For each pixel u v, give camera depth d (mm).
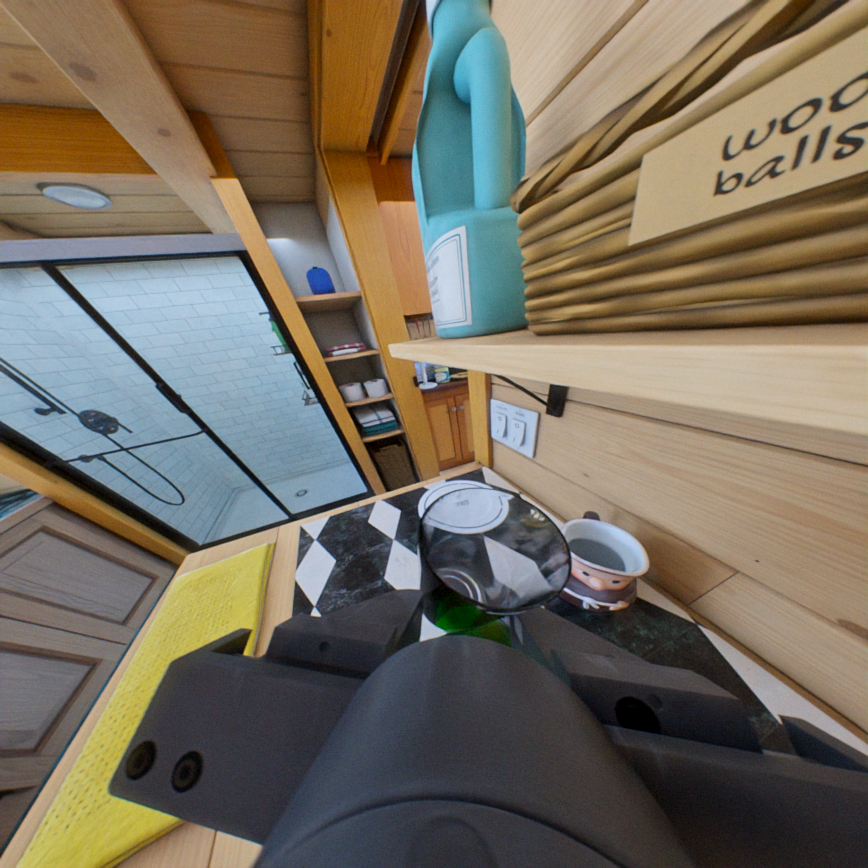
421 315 1455
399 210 918
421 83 605
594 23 158
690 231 71
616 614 272
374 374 1546
